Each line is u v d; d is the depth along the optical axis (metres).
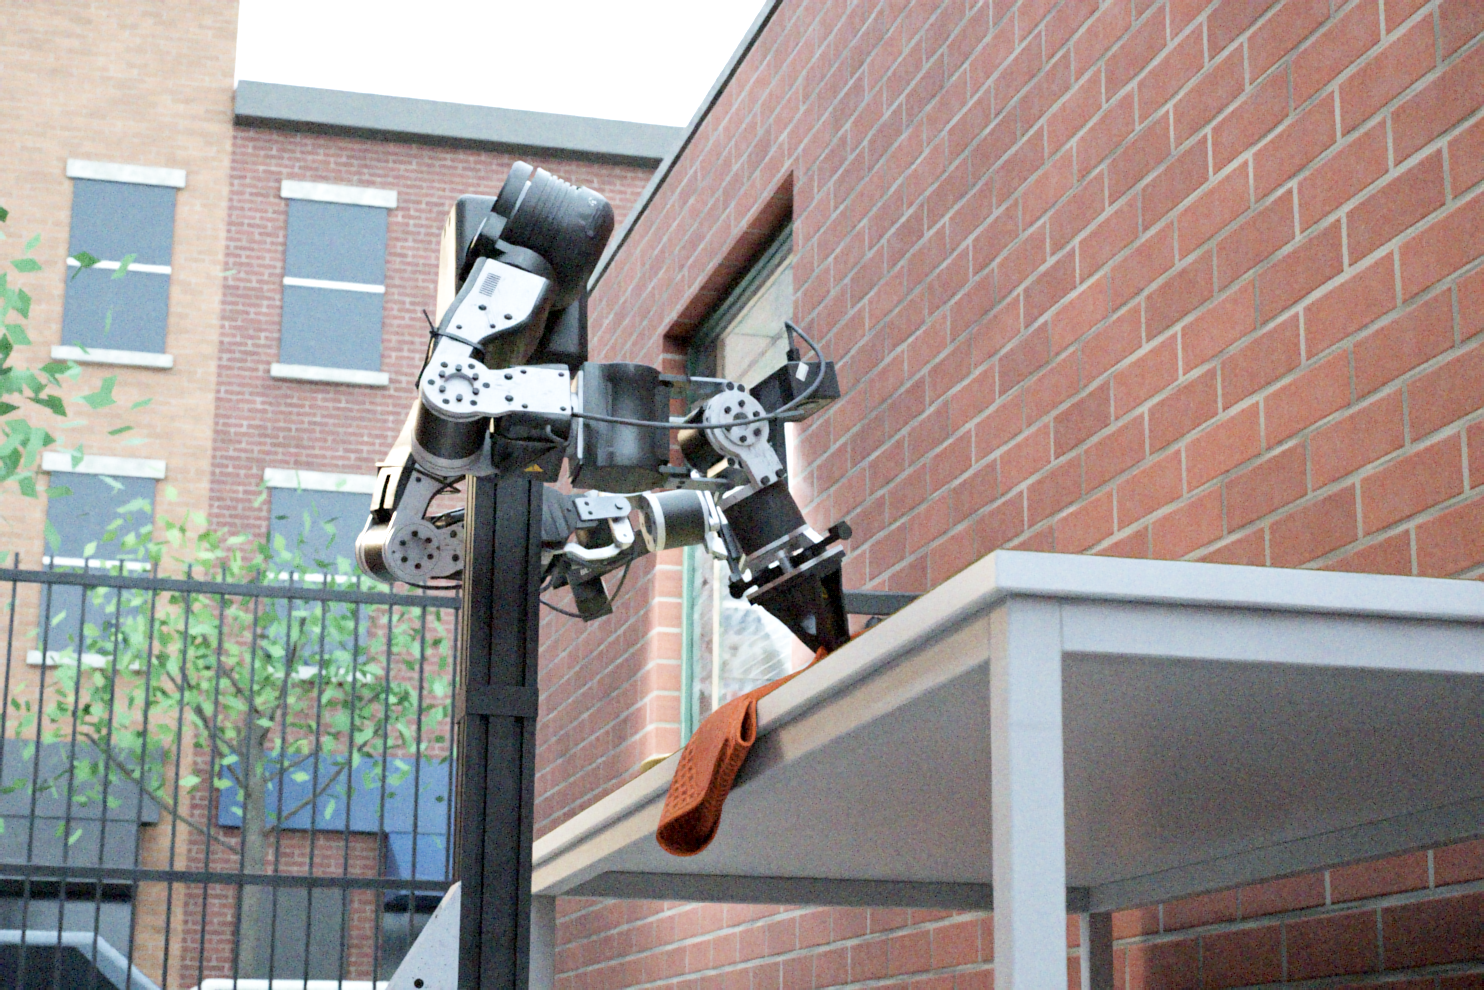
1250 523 2.907
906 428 4.190
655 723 5.880
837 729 1.690
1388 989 2.521
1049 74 3.654
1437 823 2.267
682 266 5.953
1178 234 3.165
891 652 1.554
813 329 4.794
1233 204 3.014
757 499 1.977
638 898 2.954
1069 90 3.571
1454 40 2.531
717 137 5.696
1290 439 2.823
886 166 4.408
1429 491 2.517
